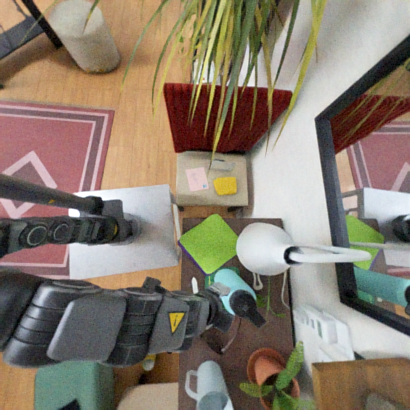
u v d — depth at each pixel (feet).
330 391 1.008
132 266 2.591
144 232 2.702
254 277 2.339
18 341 0.404
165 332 0.534
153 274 4.672
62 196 1.541
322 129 1.787
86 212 2.057
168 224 2.753
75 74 5.704
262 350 2.118
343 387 1.017
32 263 4.494
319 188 1.920
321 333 1.651
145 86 5.811
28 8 4.770
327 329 1.615
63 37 4.695
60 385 3.124
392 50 1.151
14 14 5.992
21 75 5.552
